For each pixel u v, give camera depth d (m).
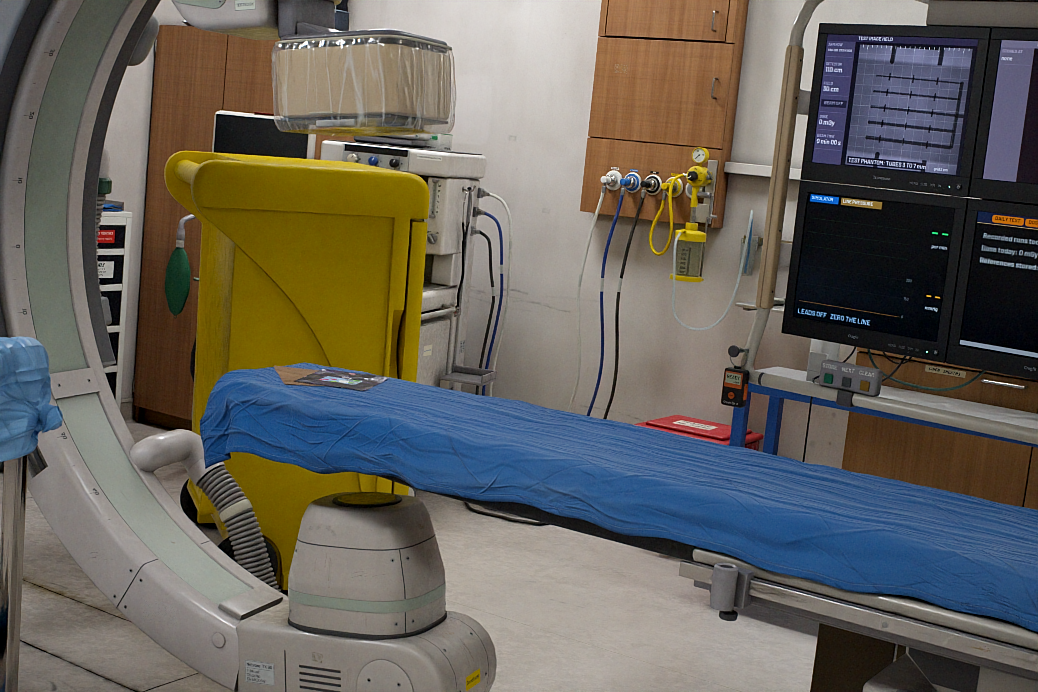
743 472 2.584
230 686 3.101
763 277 3.513
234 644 3.087
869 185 3.352
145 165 6.428
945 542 2.206
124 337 5.872
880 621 2.159
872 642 2.839
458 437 2.660
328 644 2.990
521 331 6.012
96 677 3.599
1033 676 2.080
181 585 3.175
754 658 4.238
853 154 3.380
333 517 2.997
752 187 5.400
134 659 3.747
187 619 3.131
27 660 3.663
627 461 2.580
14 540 2.525
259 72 6.022
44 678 3.560
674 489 2.415
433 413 2.848
